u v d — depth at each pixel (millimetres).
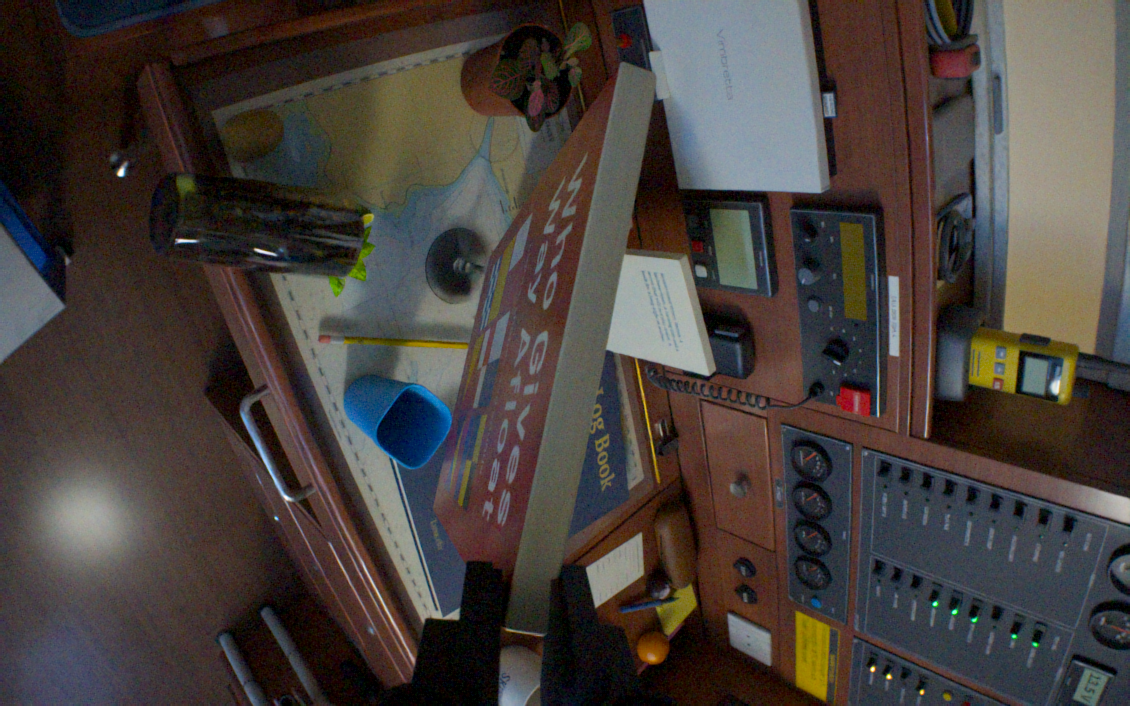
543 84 573
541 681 130
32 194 989
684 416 918
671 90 629
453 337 678
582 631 103
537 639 854
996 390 671
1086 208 571
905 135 512
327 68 535
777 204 651
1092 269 591
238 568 1386
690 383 878
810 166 554
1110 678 537
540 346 147
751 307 740
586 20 703
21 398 1039
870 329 609
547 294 153
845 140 561
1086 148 546
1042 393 570
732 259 706
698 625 1121
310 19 489
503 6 632
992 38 565
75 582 1151
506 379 181
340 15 504
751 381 791
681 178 674
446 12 594
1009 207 637
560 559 124
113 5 659
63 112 992
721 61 570
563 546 124
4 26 889
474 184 657
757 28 527
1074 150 556
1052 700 614
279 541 1435
